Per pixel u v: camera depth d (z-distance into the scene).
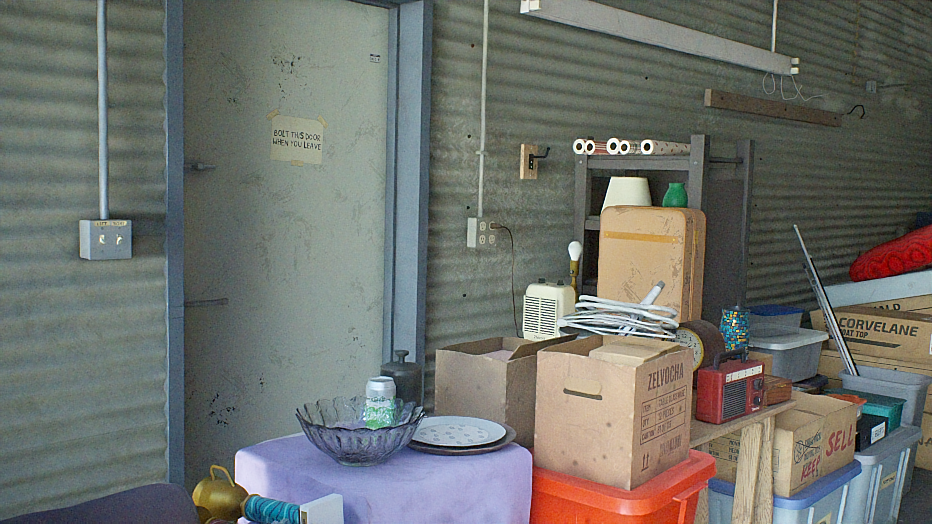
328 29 3.048
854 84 6.126
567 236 3.879
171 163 2.490
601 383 1.896
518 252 3.660
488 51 3.410
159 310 2.517
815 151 5.722
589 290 3.803
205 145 2.748
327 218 3.114
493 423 1.970
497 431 1.920
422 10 3.132
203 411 2.823
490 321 3.567
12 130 2.186
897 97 6.737
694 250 3.325
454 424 1.984
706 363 2.738
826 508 3.052
